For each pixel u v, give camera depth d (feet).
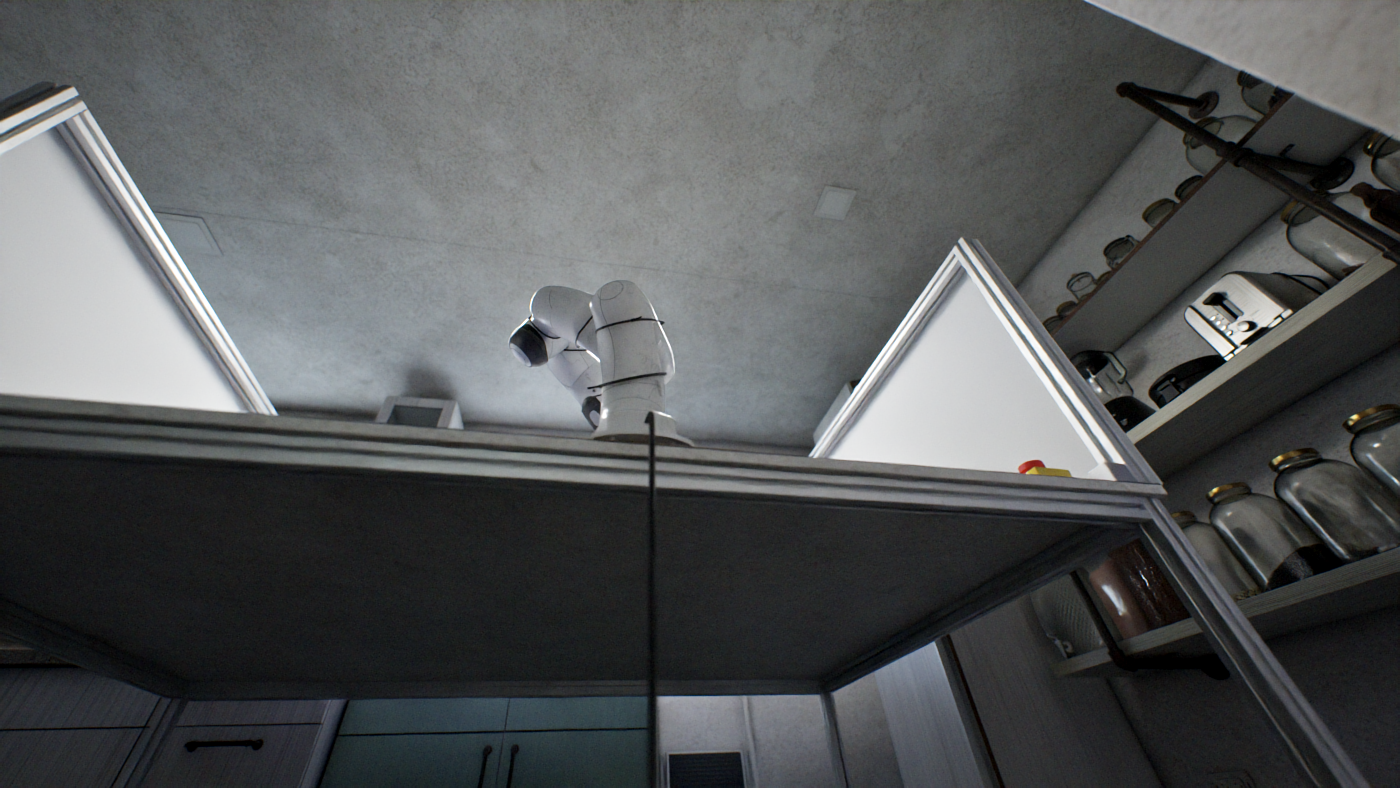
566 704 5.676
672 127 5.710
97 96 5.233
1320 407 4.349
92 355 3.435
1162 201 5.023
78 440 1.721
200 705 4.818
